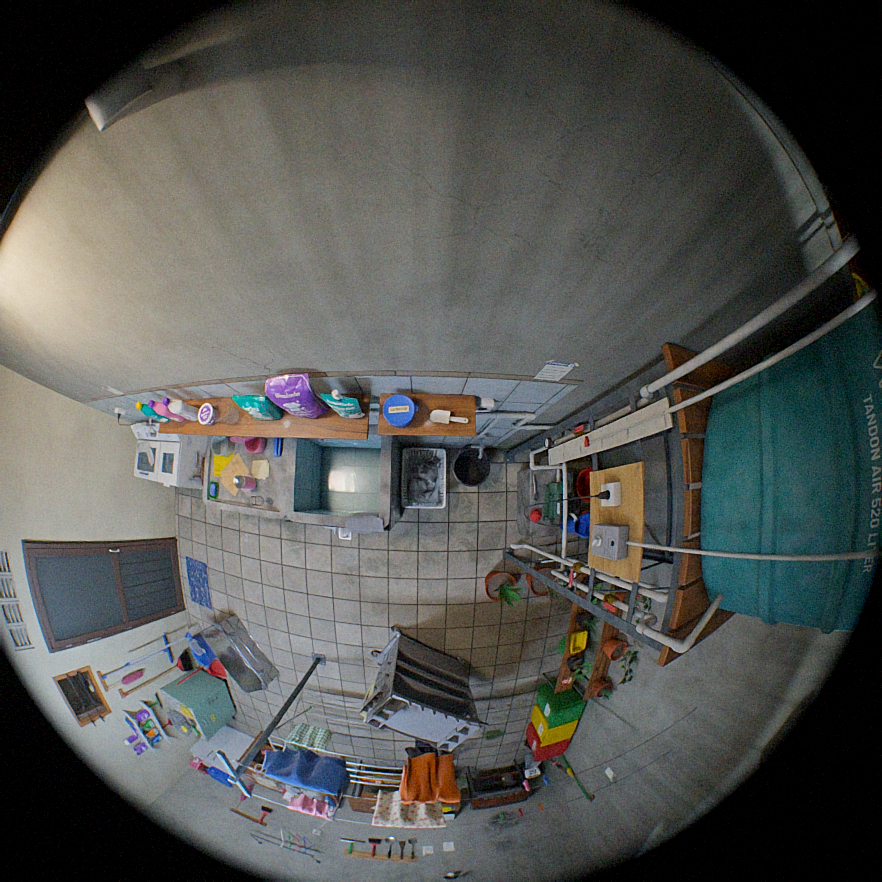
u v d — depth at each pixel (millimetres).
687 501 498
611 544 770
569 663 1620
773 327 294
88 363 547
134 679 705
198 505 2294
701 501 473
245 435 1118
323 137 194
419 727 1083
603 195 249
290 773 435
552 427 1571
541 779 1177
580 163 208
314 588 2176
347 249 422
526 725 1769
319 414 1115
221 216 277
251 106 109
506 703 1879
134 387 901
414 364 905
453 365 906
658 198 206
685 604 419
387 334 725
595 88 81
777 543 183
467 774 1517
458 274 495
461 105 158
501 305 585
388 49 74
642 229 282
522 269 462
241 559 2200
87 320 335
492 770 1540
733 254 208
